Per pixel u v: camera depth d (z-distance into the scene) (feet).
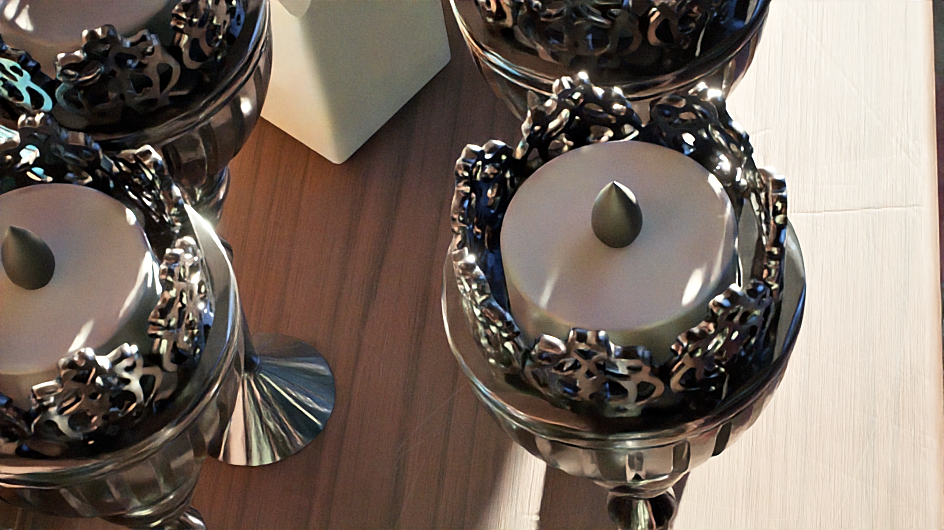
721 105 1.035
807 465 1.510
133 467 1.059
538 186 1.051
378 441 1.553
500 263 1.080
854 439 1.517
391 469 1.539
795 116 1.669
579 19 1.104
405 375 1.579
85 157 1.086
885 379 1.540
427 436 1.551
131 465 1.058
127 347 1.010
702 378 1.013
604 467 1.061
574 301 1.015
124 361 1.007
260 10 1.183
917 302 1.571
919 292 1.575
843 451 1.513
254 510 1.533
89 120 1.147
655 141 1.089
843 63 1.692
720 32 1.144
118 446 1.045
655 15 1.107
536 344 0.997
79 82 1.121
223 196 1.325
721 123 1.041
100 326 1.032
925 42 1.698
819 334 1.565
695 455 1.062
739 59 1.168
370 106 1.663
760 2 1.152
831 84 1.682
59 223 1.068
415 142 1.690
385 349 1.593
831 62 1.693
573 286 1.020
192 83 1.160
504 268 1.033
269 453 1.548
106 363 1.004
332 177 1.680
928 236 1.602
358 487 1.534
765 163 1.648
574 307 1.013
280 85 1.633
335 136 1.649
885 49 1.695
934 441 1.513
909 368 1.543
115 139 1.147
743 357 1.025
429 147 1.687
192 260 1.037
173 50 1.134
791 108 1.673
